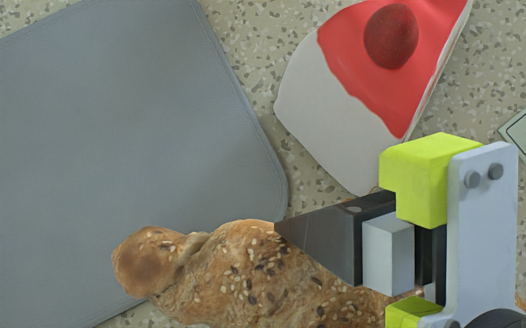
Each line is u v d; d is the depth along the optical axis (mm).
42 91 683
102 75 685
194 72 685
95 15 691
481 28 695
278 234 541
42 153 678
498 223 470
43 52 687
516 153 468
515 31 694
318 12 696
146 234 547
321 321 530
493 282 475
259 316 537
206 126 680
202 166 677
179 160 677
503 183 467
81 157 677
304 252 516
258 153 678
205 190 674
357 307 530
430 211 455
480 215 463
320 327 531
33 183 675
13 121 681
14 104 682
